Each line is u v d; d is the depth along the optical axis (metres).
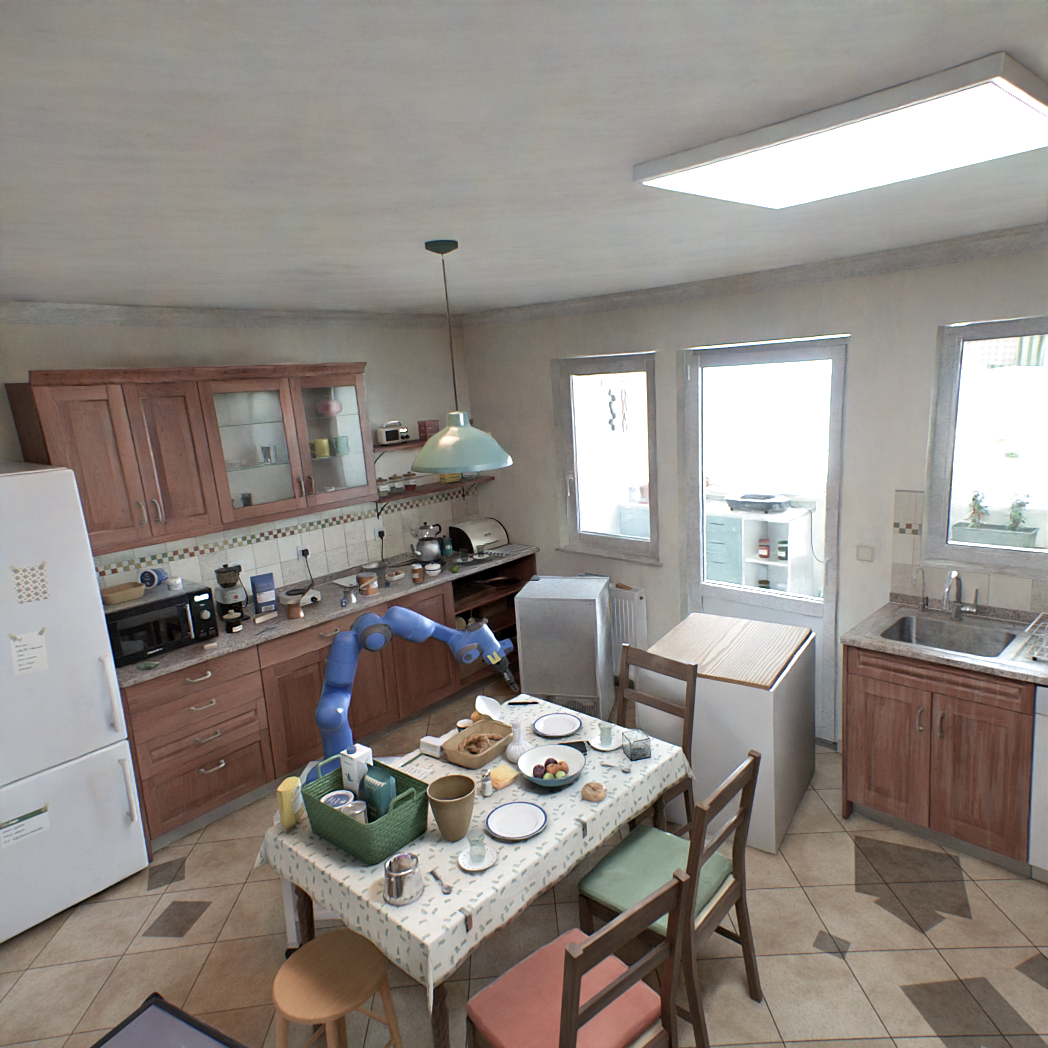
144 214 1.753
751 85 1.131
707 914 2.470
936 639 3.555
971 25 1.014
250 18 0.837
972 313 3.367
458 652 3.021
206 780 3.802
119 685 3.455
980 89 1.161
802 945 2.905
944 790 3.291
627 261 2.994
